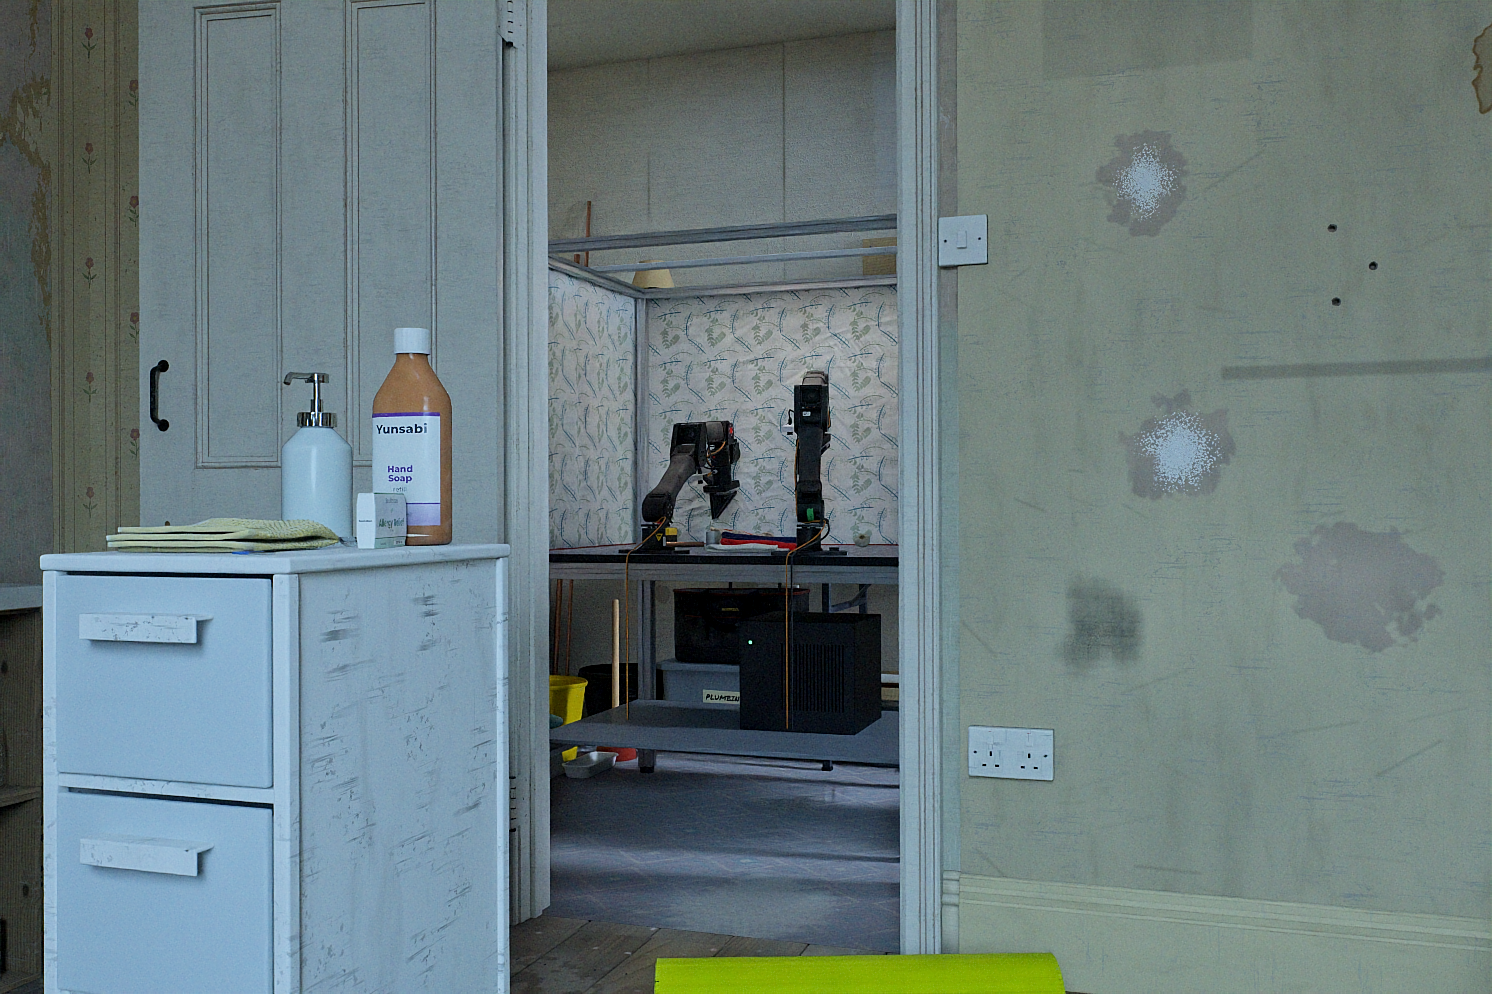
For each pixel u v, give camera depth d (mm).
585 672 4747
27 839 2402
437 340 2634
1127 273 2312
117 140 3046
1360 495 2192
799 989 1968
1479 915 2135
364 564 1210
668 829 3487
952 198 2426
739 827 3506
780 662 3612
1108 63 2323
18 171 2888
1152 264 2299
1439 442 2155
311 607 1150
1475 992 2115
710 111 5001
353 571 1208
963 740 2403
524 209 2737
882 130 4787
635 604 5097
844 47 4833
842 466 4075
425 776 1319
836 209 4842
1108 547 2322
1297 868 2223
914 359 2433
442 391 1413
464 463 2622
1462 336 2144
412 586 1298
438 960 1339
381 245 2670
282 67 2698
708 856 3219
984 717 2391
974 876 2385
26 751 2408
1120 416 2316
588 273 3868
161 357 2748
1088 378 2333
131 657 1158
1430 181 2160
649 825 3532
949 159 2427
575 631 5179
